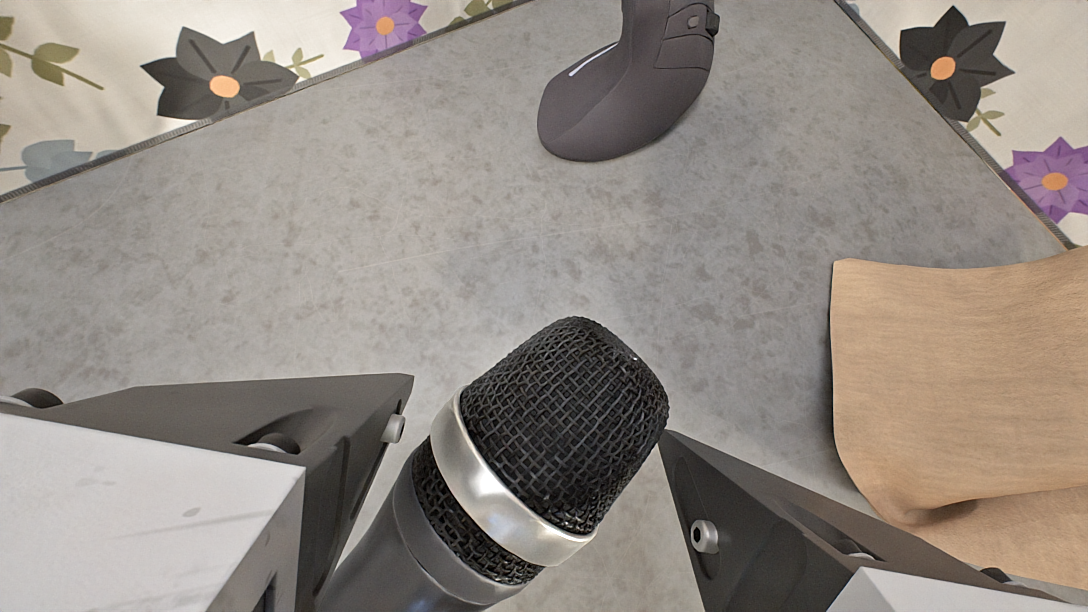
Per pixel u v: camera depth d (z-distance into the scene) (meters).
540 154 0.231
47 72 0.171
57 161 0.201
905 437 0.176
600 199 0.226
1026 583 0.188
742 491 0.082
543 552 0.093
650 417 0.095
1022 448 0.155
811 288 0.220
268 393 0.072
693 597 0.178
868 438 0.181
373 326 0.200
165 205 0.209
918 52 0.253
